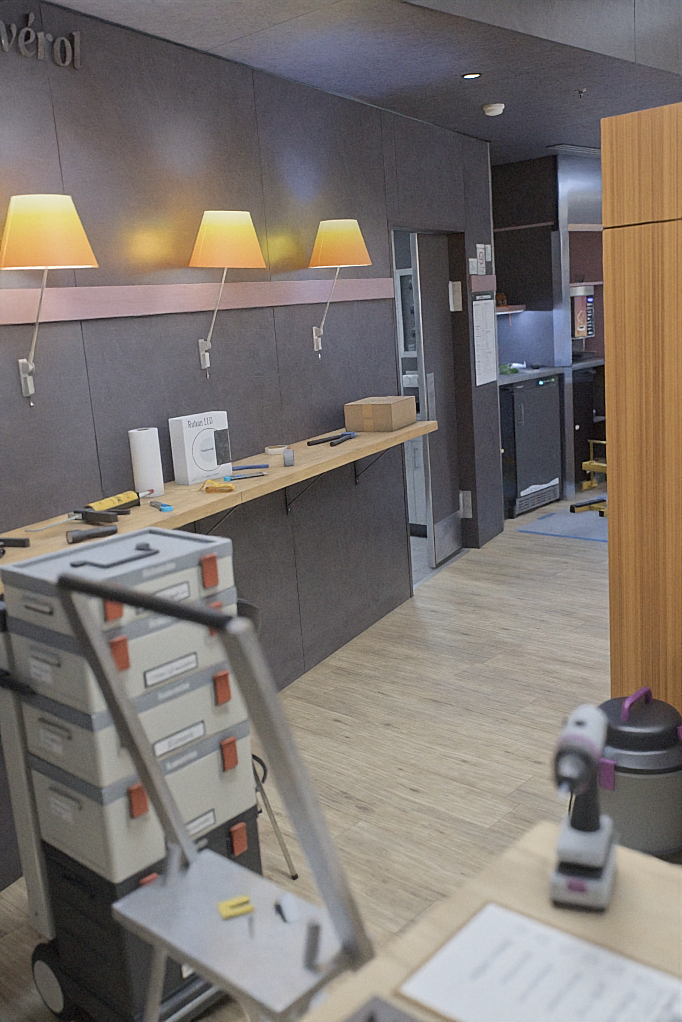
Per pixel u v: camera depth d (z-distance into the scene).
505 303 7.440
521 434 6.984
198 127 3.557
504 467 6.856
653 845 2.622
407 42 3.635
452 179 5.690
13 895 2.837
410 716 3.846
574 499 7.546
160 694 2.010
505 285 7.487
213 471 3.449
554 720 3.711
